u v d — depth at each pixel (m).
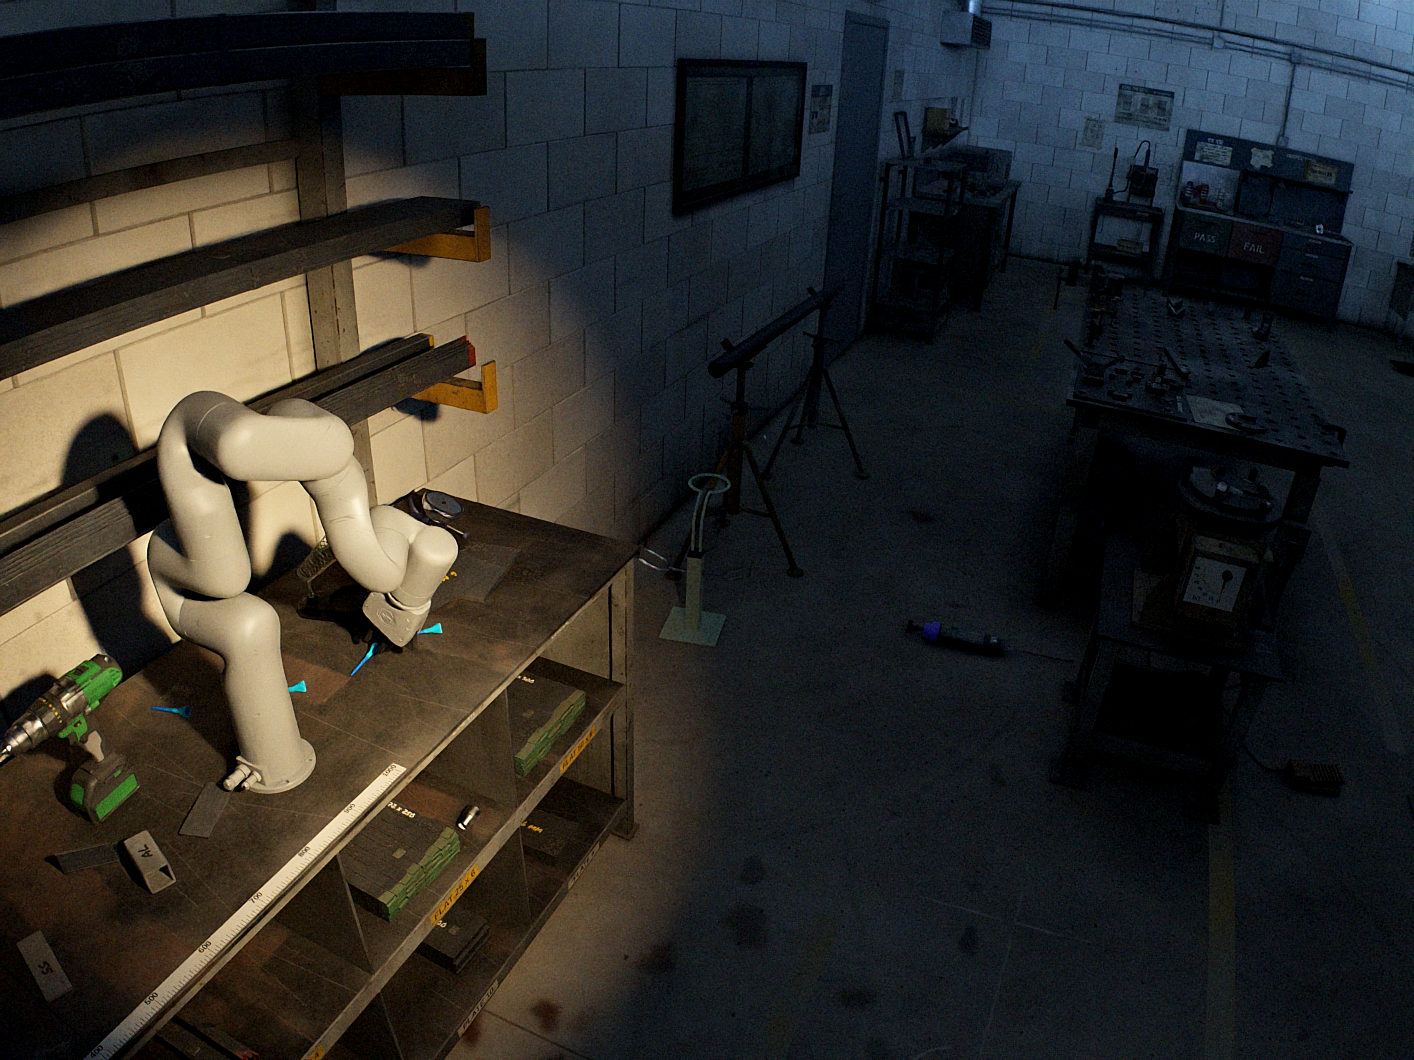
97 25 0.938
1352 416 5.820
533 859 2.152
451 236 1.657
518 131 2.396
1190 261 8.801
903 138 6.562
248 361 1.754
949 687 3.047
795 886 2.289
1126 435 4.620
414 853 1.606
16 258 1.235
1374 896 2.193
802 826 2.476
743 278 4.197
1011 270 8.956
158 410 1.575
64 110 1.235
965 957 2.097
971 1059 1.847
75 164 1.286
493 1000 1.941
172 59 1.056
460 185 2.237
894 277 6.982
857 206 5.768
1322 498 4.554
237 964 1.407
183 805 1.267
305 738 1.426
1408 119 7.347
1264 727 2.874
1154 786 2.630
